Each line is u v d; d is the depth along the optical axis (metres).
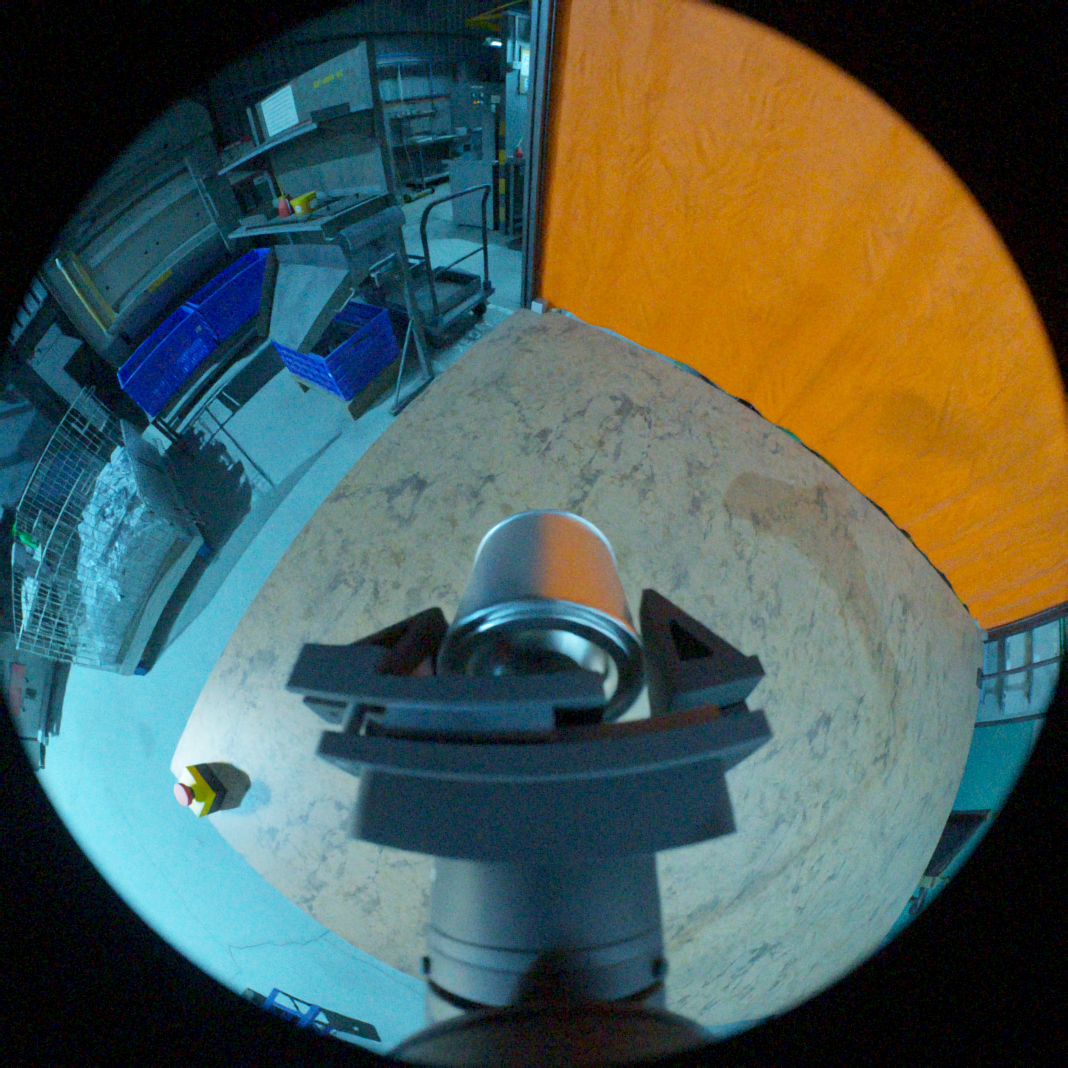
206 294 1.336
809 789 0.346
